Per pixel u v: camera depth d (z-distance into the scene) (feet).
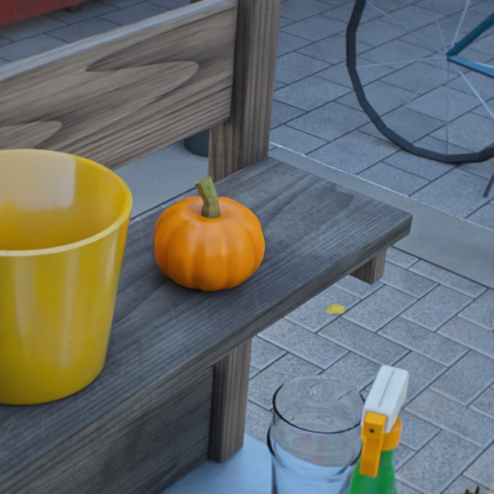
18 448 2.279
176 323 2.694
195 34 3.097
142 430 3.595
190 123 3.223
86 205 2.529
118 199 2.428
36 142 2.766
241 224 2.765
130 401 2.457
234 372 3.816
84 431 2.364
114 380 2.491
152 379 2.505
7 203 2.552
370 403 3.110
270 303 2.796
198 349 2.612
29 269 2.176
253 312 2.756
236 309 2.762
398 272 10.724
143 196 11.636
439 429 8.793
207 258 2.712
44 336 2.286
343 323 9.931
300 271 2.931
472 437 8.718
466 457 8.512
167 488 3.854
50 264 2.185
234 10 3.194
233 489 3.873
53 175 2.536
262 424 8.687
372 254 3.123
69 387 2.406
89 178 2.503
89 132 2.904
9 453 2.264
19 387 2.353
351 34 12.815
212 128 3.432
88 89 2.844
